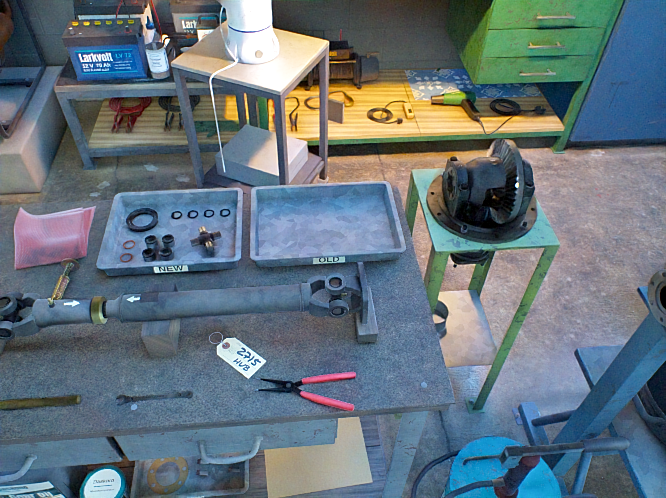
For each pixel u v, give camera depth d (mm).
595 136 2835
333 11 2898
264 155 2323
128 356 1034
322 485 1551
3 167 2473
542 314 2181
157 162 2782
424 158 2855
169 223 1276
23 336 981
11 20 2608
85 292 1136
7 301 970
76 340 1056
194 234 1253
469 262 1454
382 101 2926
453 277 2302
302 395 978
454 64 3196
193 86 2463
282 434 1077
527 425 1821
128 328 1077
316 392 992
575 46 2450
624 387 1279
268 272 1184
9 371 1007
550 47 2393
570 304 2219
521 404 1863
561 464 1621
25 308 1105
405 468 1280
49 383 992
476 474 1440
